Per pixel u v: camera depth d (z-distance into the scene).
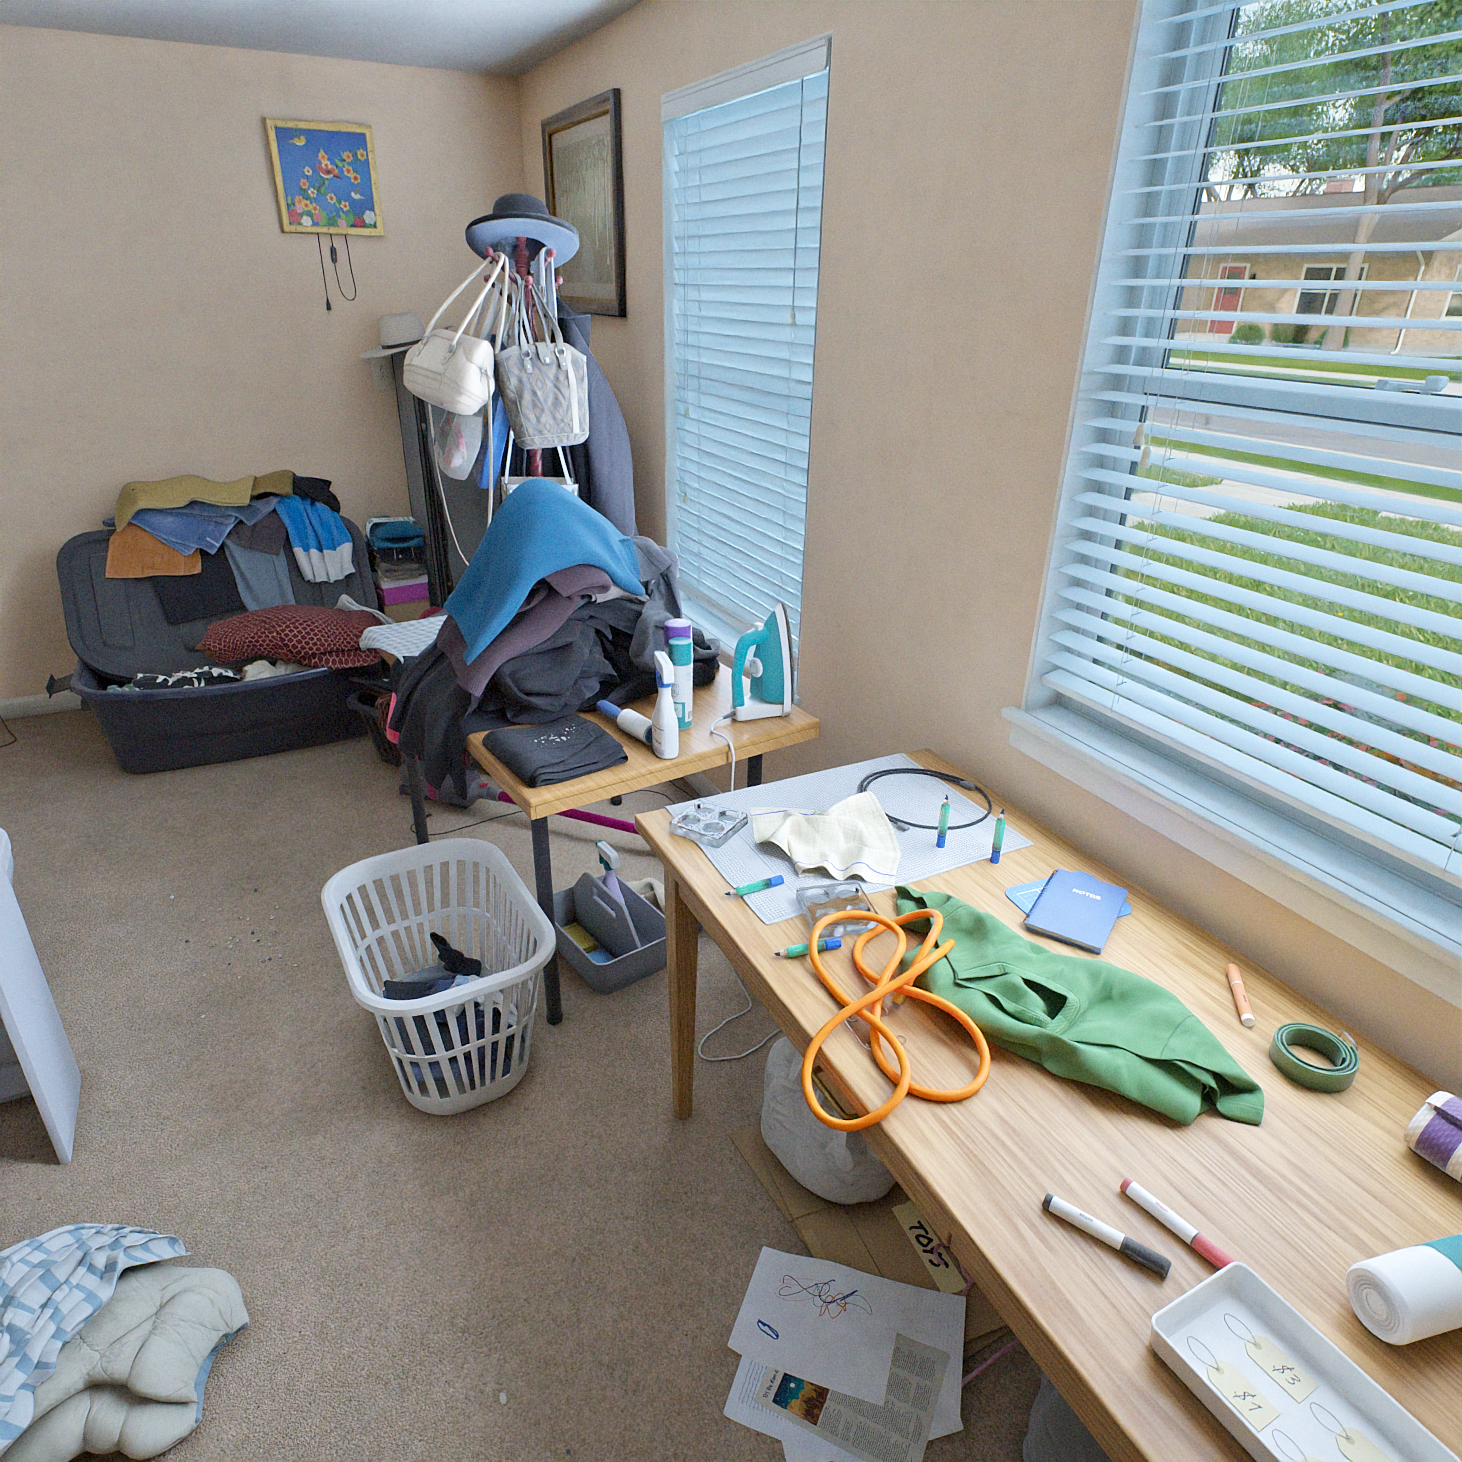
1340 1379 0.902
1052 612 1.805
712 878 1.658
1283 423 1.333
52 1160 2.010
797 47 2.167
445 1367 1.641
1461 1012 1.245
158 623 3.630
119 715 3.364
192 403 3.834
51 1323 1.503
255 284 3.772
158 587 3.632
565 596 2.160
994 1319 1.717
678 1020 1.988
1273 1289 0.993
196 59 3.431
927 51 1.800
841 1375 1.631
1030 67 1.593
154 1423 1.483
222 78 3.484
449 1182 1.976
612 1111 2.151
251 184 3.643
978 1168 1.123
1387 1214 1.075
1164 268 1.561
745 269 2.604
